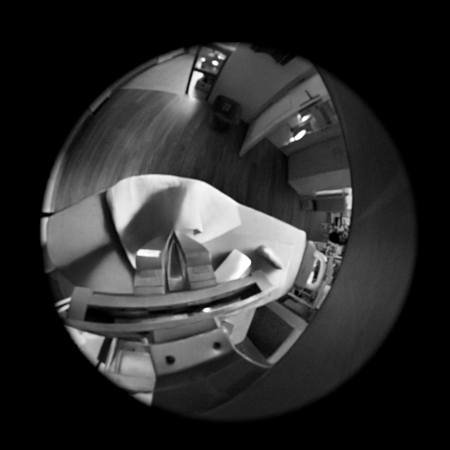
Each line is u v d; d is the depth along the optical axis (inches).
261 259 11.24
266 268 11.94
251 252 10.35
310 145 44.39
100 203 3.59
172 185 5.82
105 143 13.43
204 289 2.30
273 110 24.08
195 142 33.82
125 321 23.92
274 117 22.84
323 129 27.74
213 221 8.07
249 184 49.68
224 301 3.09
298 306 72.77
